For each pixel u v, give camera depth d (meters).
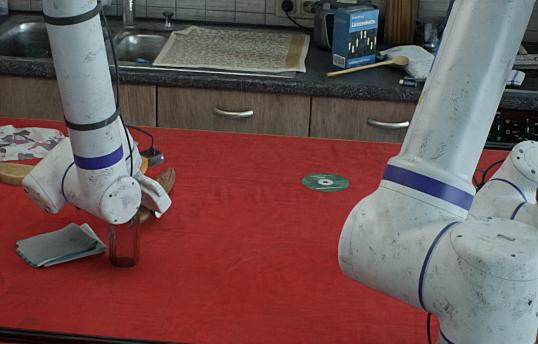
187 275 2.132
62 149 2.138
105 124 1.957
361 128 3.002
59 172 2.101
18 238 2.255
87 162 1.988
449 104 1.718
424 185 1.700
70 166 2.091
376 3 3.440
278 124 3.022
